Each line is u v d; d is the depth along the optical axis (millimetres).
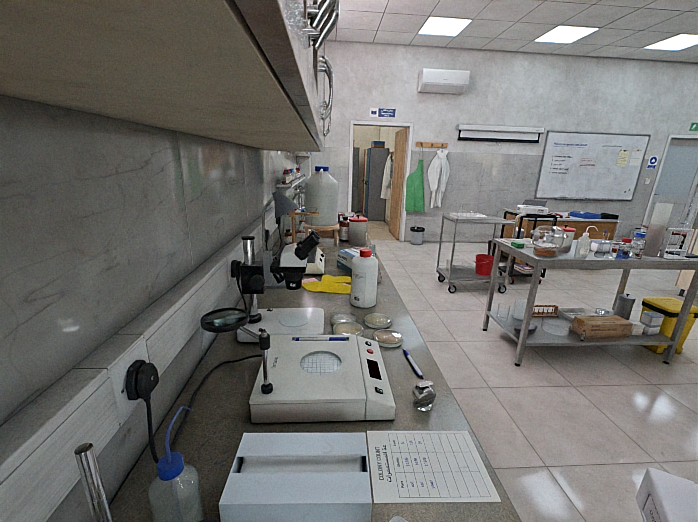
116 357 461
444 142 5819
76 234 441
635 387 2255
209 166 935
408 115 5643
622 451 1735
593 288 4132
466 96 5617
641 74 5706
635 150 6080
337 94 5469
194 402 729
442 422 696
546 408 2029
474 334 2897
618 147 6043
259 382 707
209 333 948
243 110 390
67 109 424
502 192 6162
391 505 523
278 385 699
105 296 500
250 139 944
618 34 4642
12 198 351
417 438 652
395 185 6685
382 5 4025
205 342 917
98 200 483
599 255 2323
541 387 2223
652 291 4096
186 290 701
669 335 2630
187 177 789
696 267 2311
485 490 551
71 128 431
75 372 426
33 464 326
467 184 6071
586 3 3813
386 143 8401
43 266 390
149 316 582
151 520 490
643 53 5350
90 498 267
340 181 5896
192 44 169
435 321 3115
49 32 159
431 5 3985
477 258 3911
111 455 518
